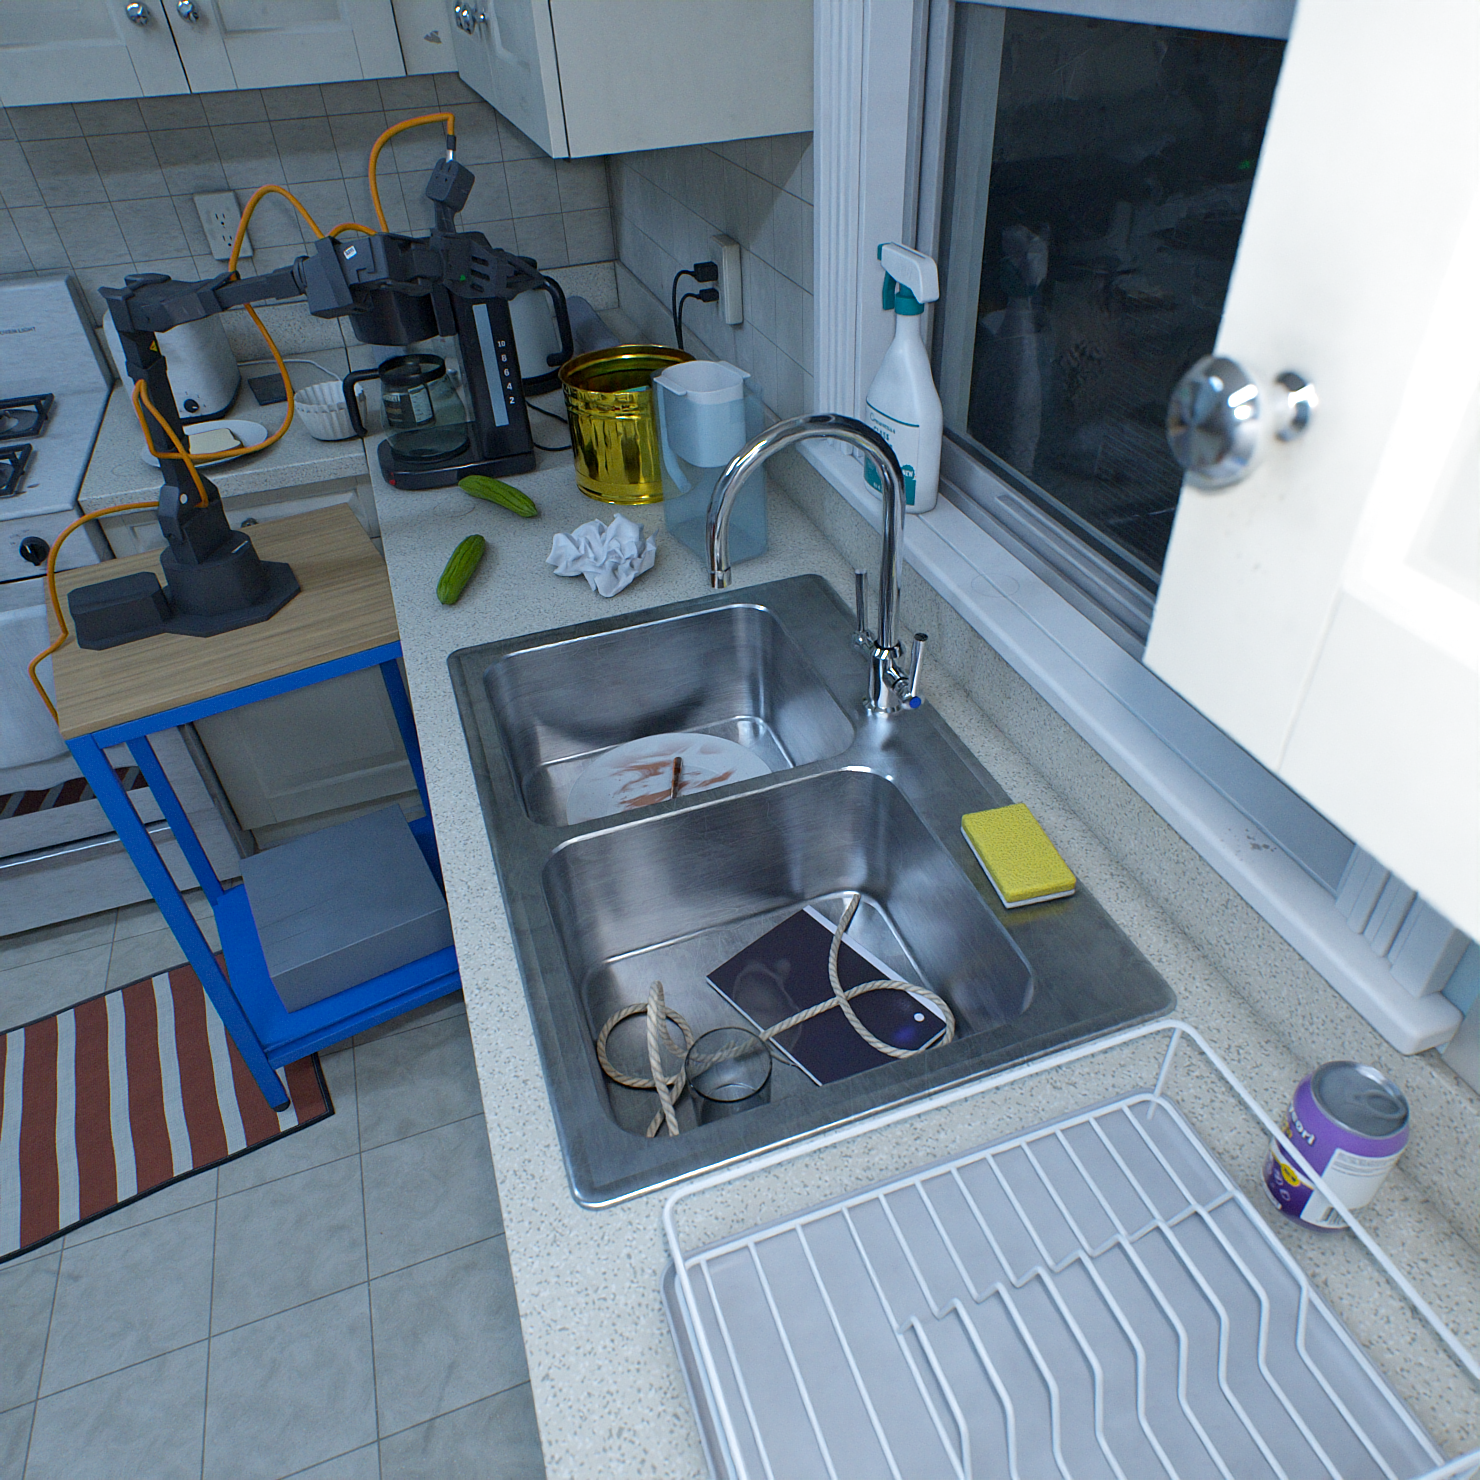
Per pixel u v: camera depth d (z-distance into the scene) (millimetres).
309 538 1747
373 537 2045
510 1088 860
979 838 1025
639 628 1397
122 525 1881
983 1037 874
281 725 2206
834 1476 615
